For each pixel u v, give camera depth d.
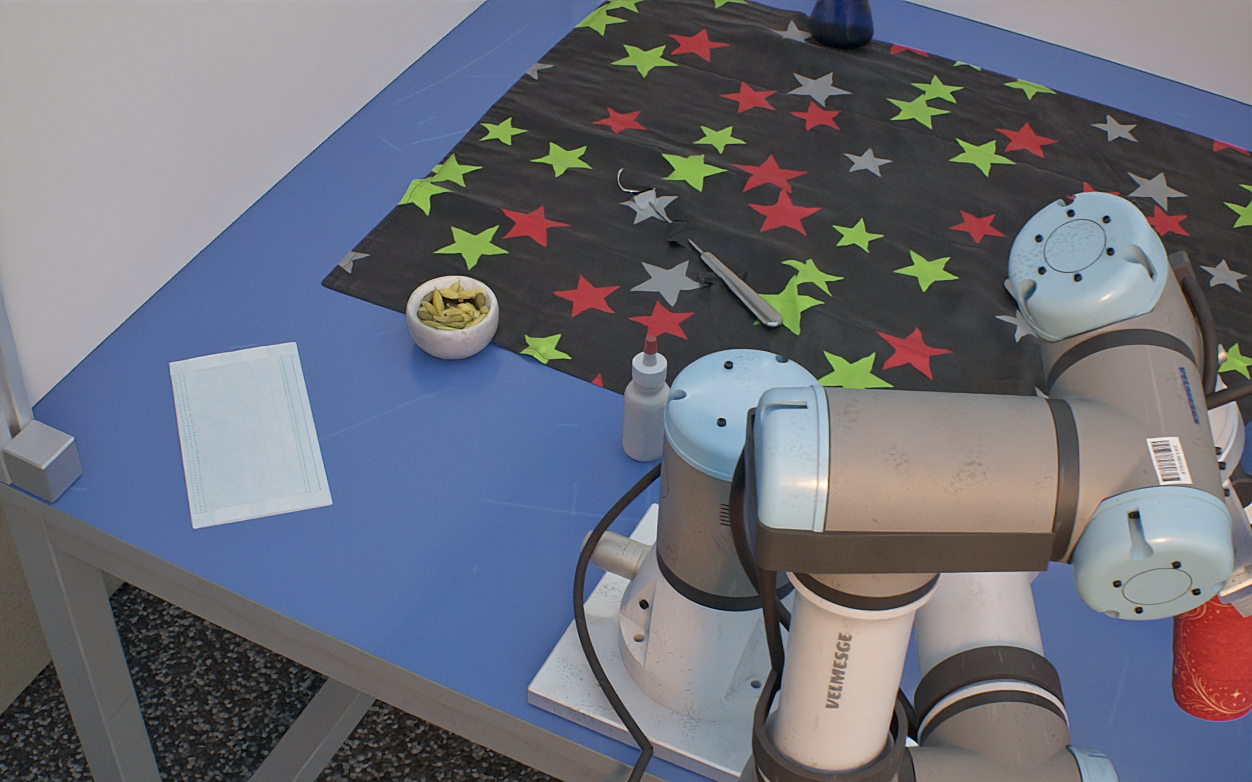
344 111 1.487
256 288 1.317
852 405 0.605
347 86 1.477
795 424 0.599
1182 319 0.645
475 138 1.479
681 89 1.549
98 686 1.312
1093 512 0.593
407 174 1.437
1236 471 0.751
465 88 1.542
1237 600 0.806
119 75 1.174
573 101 1.528
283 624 1.078
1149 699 1.030
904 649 0.664
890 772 0.695
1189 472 0.589
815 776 0.685
